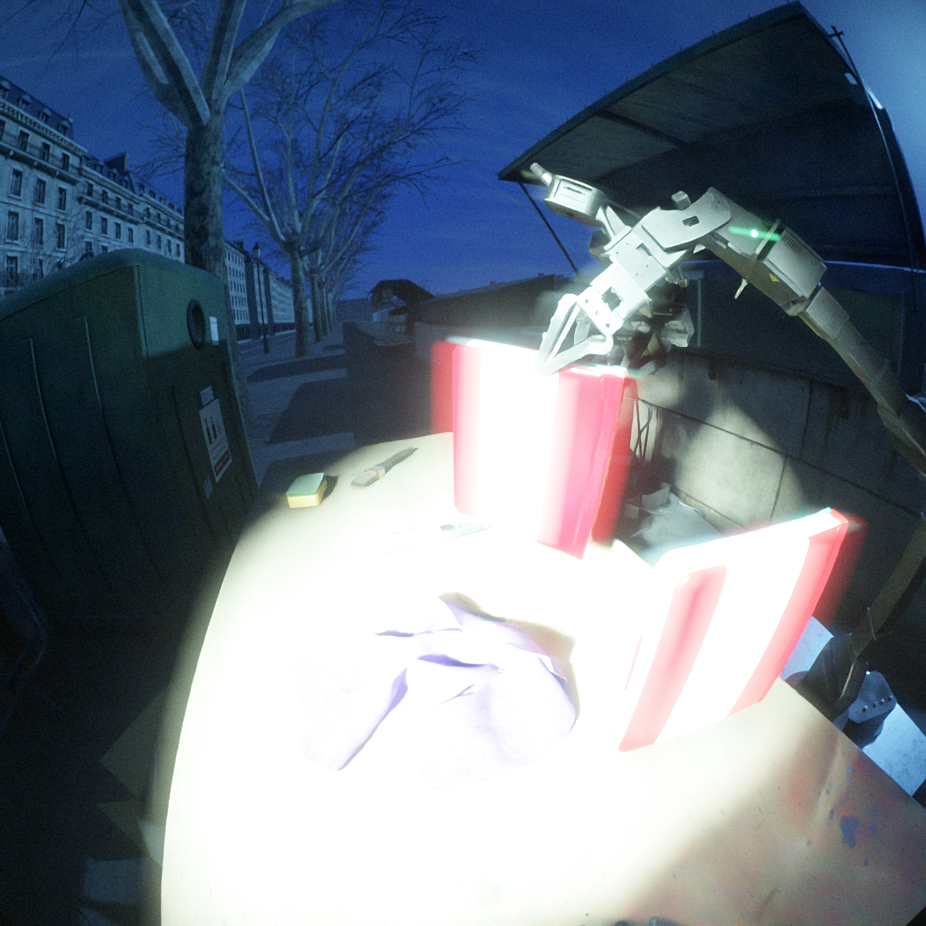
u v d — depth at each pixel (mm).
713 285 1463
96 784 531
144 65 2177
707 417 1789
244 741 266
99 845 343
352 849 182
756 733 224
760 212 1380
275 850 169
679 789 202
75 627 1118
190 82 2385
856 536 992
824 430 1132
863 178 718
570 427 344
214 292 1730
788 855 103
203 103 2726
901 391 181
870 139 548
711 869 125
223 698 311
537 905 135
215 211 3439
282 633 414
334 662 350
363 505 731
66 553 1040
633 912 113
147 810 477
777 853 110
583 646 378
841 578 1052
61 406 912
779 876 91
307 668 342
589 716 294
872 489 921
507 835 195
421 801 227
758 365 1328
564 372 326
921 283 688
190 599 1273
